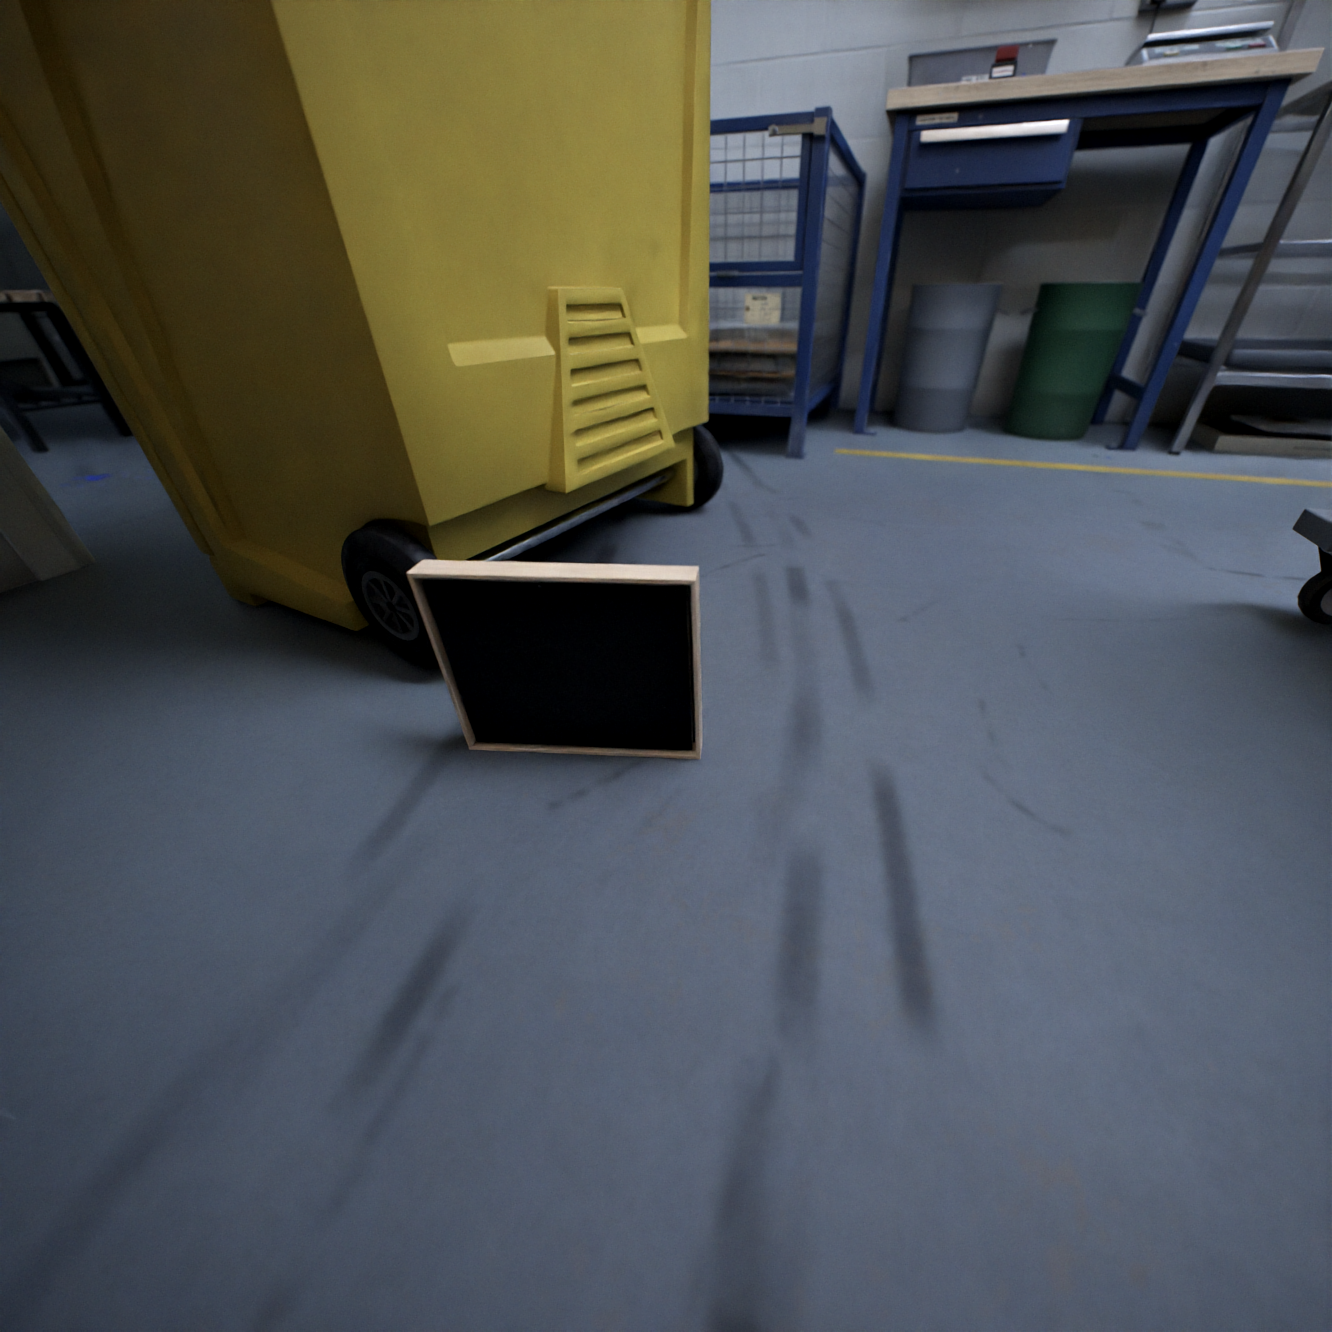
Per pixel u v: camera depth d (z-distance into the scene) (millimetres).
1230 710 698
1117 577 1024
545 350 752
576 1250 306
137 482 1568
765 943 450
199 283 616
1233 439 1806
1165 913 470
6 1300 291
